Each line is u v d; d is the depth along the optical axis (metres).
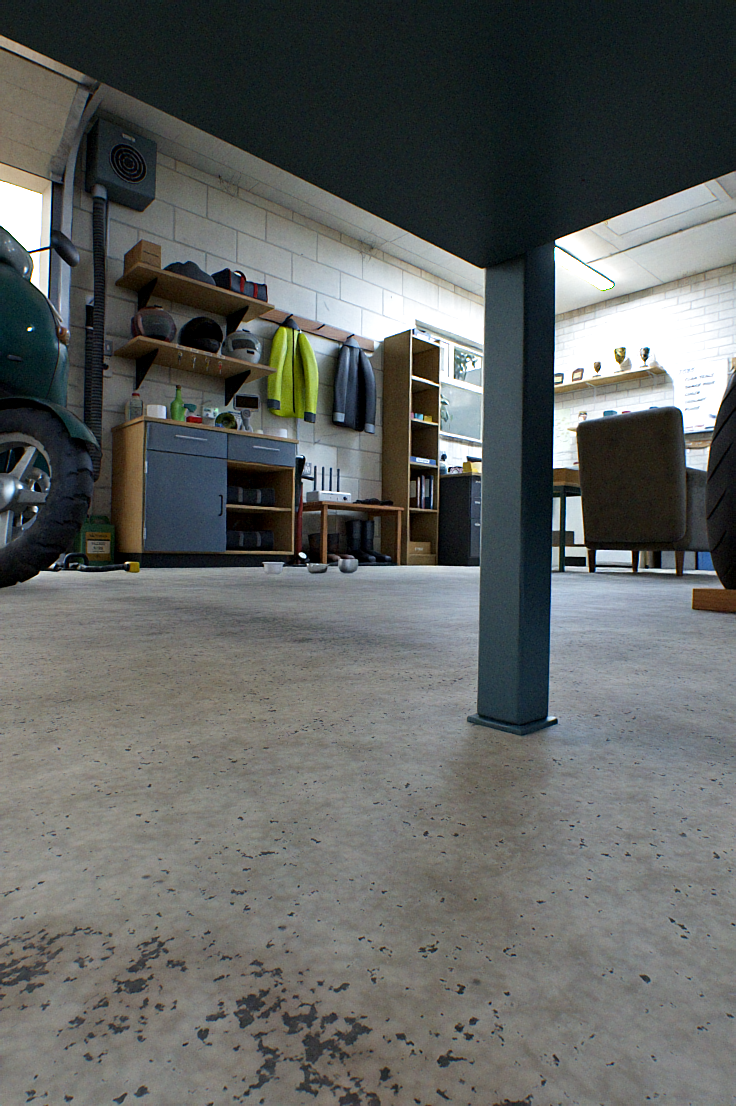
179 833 0.242
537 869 0.219
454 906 0.195
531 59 0.228
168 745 0.351
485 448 0.407
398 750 0.350
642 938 0.178
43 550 1.411
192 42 0.223
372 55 0.228
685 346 5.334
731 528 1.192
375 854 0.229
